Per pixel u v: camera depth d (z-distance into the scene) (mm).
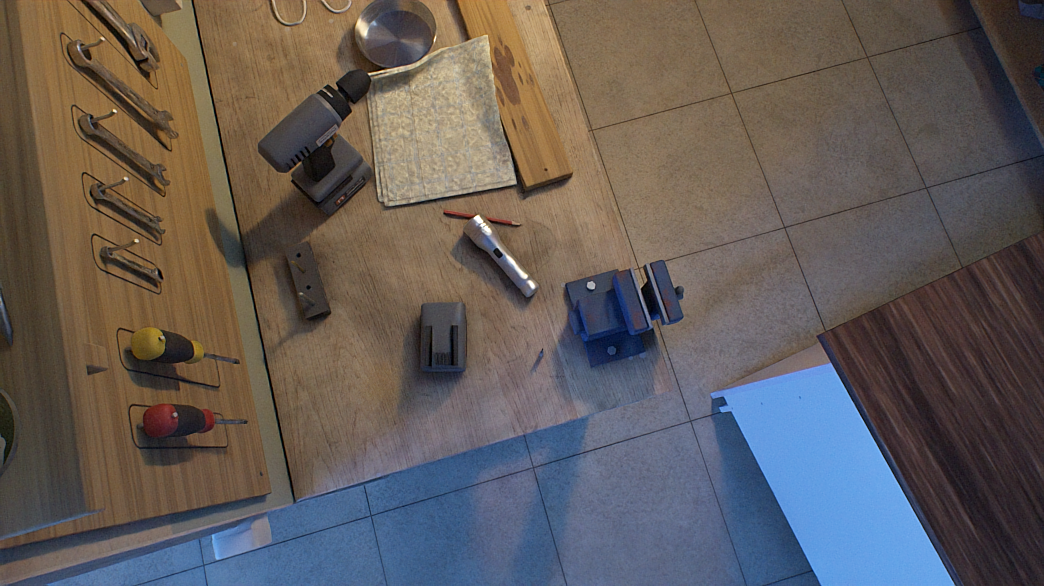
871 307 2072
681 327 2058
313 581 1894
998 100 2230
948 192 2157
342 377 1147
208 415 752
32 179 421
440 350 1110
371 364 1152
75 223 667
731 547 1915
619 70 2254
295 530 1925
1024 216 2139
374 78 1223
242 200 1219
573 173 1231
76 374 399
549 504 1941
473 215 1206
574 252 1198
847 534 1505
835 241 2120
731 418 1997
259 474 960
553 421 1131
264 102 1263
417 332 1165
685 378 2023
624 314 1078
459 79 1265
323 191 1133
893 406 1168
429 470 1963
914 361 1185
